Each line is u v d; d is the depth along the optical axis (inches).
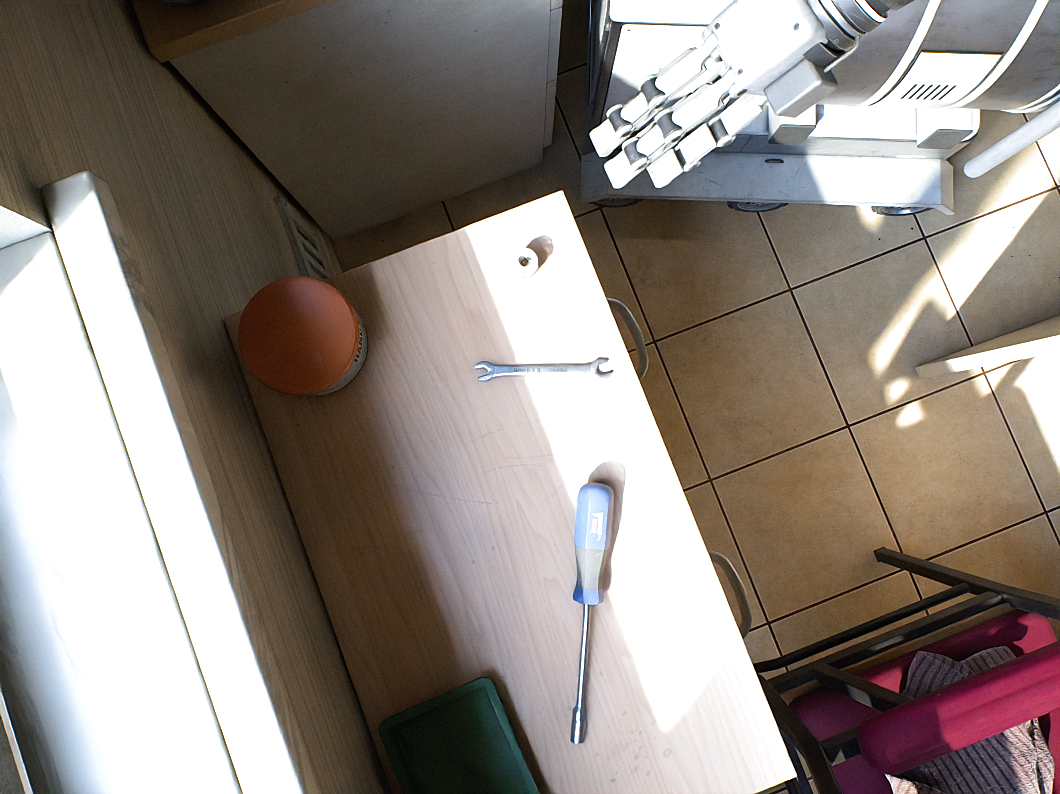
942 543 58.51
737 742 26.85
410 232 60.71
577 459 27.74
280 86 37.60
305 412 27.90
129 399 18.00
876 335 59.95
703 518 58.69
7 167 17.55
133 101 27.80
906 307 60.14
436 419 27.87
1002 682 31.83
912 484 58.91
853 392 59.56
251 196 40.55
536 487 27.65
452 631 27.20
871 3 17.84
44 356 18.09
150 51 31.30
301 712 22.10
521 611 27.26
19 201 17.50
